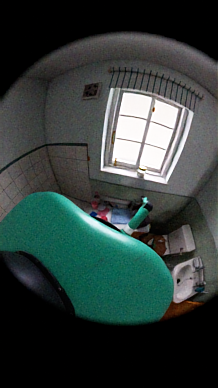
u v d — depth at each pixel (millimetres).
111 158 796
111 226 121
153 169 861
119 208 902
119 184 850
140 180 791
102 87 297
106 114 465
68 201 65
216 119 255
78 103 370
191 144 497
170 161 720
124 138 666
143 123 572
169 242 848
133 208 888
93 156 681
